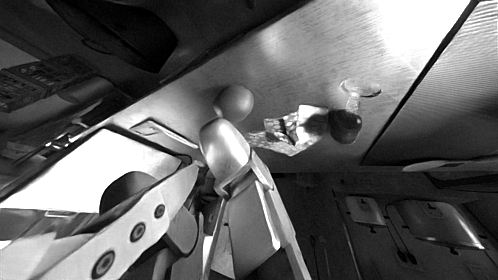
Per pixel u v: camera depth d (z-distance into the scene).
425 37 0.132
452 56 0.139
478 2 0.106
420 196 0.845
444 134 0.239
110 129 0.434
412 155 0.314
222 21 0.942
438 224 0.774
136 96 1.786
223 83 0.214
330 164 0.438
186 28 1.010
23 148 1.075
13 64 1.199
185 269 0.054
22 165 1.096
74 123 0.463
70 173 0.321
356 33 0.137
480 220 1.725
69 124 0.474
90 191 0.338
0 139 1.052
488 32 0.120
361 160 0.382
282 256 0.050
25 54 1.268
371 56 0.153
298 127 0.275
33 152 0.308
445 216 0.775
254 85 0.209
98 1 0.686
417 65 0.154
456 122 0.212
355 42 0.143
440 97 0.180
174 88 0.238
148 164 0.463
